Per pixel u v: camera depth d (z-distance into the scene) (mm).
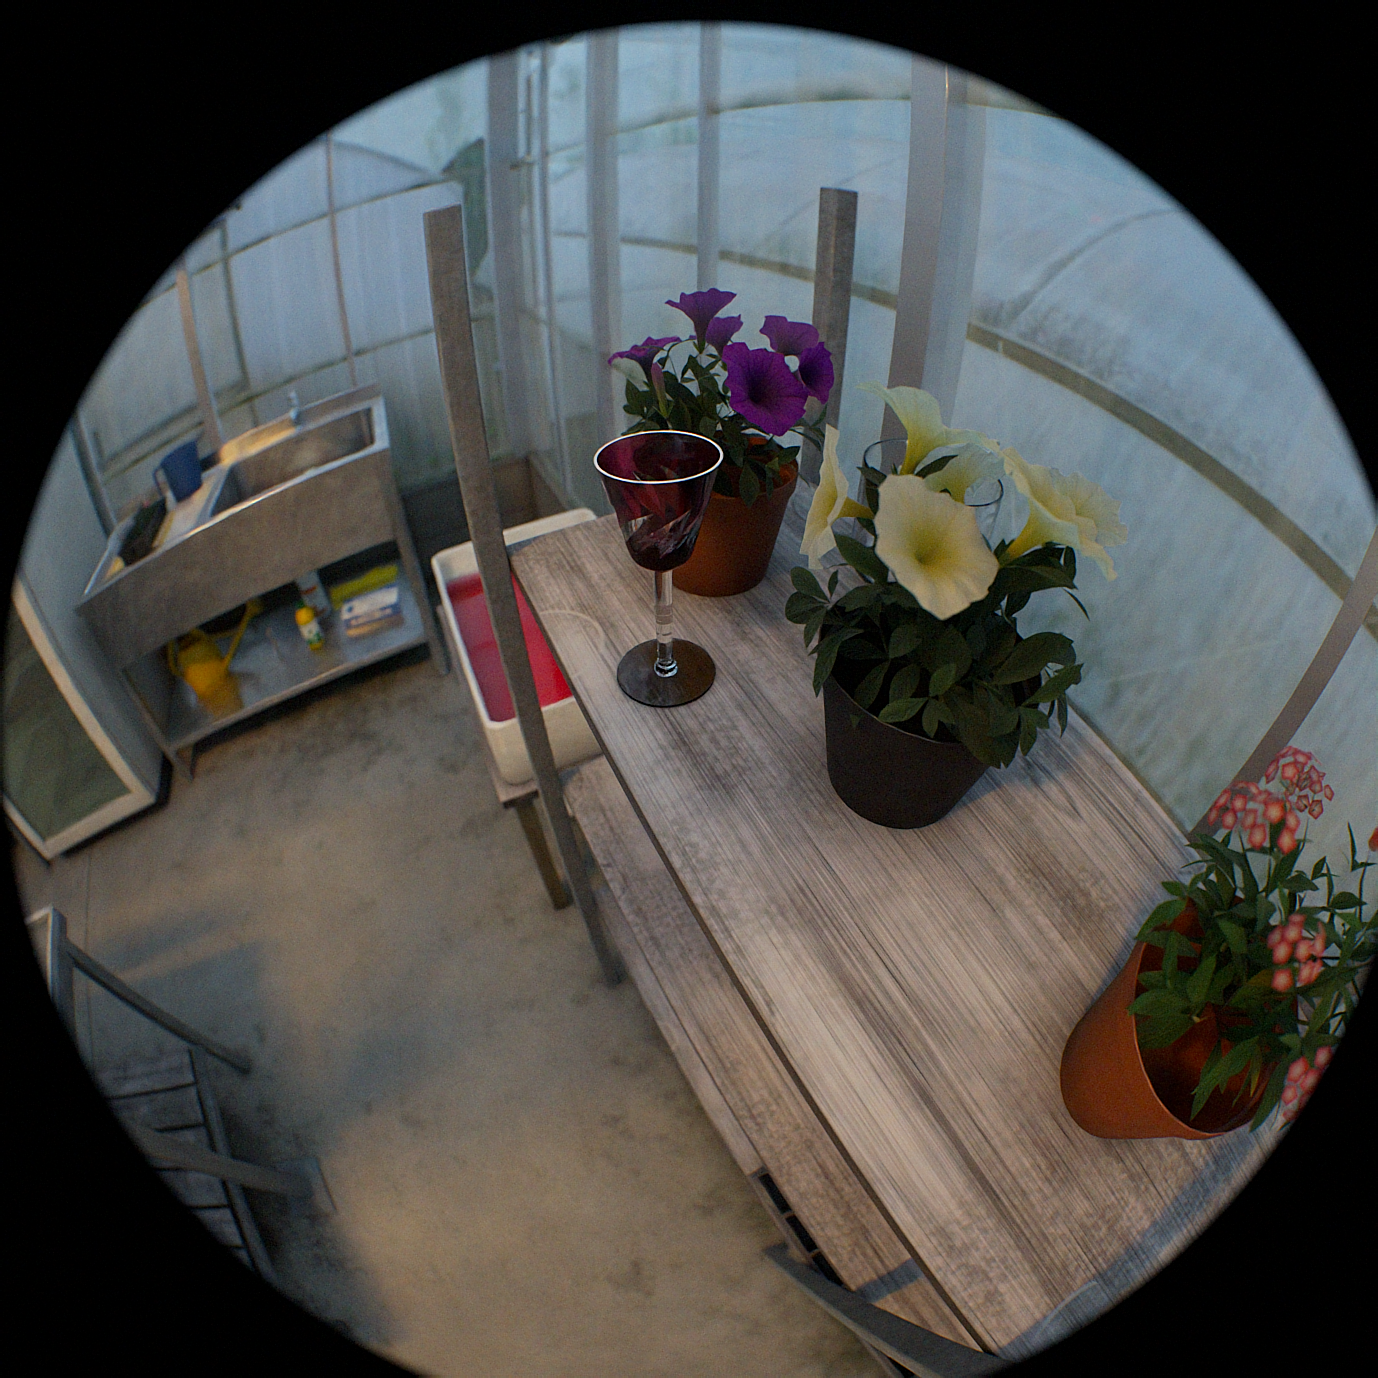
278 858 1678
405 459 3352
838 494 312
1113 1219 226
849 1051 324
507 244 1712
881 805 399
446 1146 1188
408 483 3232
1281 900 159
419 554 2454
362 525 1647
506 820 1813
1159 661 1707
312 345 2523
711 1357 851
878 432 2592
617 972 1527
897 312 545
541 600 576
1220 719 1528
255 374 2429
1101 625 1874
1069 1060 290
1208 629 1562
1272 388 1323
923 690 460
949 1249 236
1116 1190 240
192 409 2269
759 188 3600
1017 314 2086
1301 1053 131
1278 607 1355
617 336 1307
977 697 319
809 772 452
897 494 252
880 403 2580
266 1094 1184
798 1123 611
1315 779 183
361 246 2247
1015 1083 301
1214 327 1492
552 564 613
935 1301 440
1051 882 390
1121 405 1741
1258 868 1381
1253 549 1420
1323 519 1203
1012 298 2115
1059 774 450
